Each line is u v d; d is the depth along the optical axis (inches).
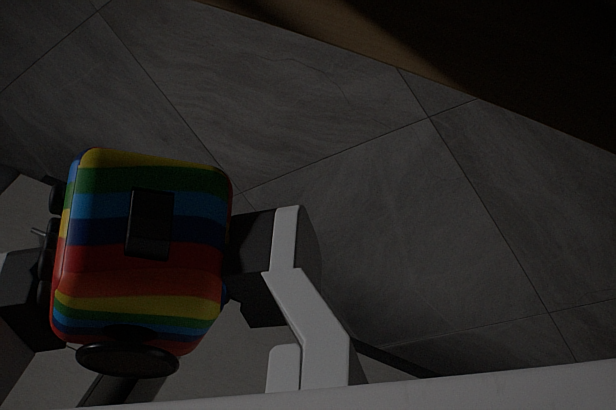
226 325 66.25
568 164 49.74
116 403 61.94
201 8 52.33
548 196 52.14
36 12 57.99
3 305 6.43
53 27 58.48
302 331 5.40
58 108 64.77
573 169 49.84
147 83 59.07
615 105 14.47
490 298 60.84
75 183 5.86
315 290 5.61
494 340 63.88
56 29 58.52
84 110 63.76
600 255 53.68
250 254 5.99
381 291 65.15
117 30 56.42
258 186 62.31
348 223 61.31
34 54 61.32
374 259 62.92
